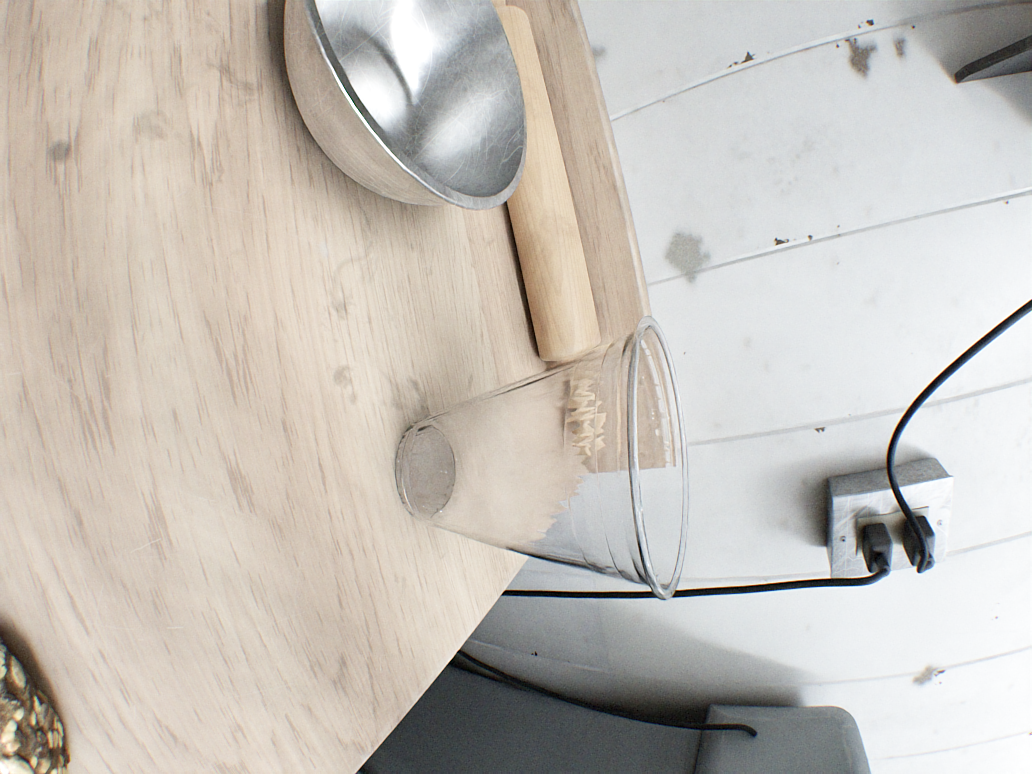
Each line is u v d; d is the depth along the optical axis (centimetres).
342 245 19.4
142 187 11.0
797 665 35.0
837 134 25.8
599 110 33.8
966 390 22.8
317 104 14.1
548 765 40.2
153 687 9.0
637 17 32.2
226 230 14.2
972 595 23.2
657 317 37.5
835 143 26.1
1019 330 19.0
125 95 10.1
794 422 32.3
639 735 40.4
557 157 31.5
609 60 34.6
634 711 47.9
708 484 37.7
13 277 6.8
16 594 5.8
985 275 20.5
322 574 16.1
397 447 21.0
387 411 20.8
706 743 33.9
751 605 37.1
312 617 15.2
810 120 26.8
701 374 36.3
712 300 34.5
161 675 9.4
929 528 21.6
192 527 11.7
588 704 42.2
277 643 13.6
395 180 16.5
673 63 31.7
